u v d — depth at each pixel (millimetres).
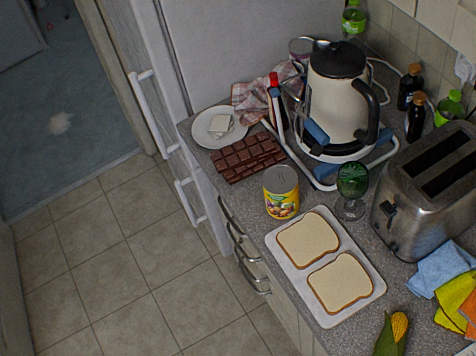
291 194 980
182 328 1871
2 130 2707
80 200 2310
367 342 868
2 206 2360
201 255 2051
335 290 915
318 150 1027
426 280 894
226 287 1950
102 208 2264
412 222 828
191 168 1463
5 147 2615
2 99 2885
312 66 928
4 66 3035
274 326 1828
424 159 894
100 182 2358
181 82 1210
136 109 2144
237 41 1191
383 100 1210
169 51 1119
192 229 2131
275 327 1825
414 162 878
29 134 2643
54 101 2776
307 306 925
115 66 1915
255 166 1117
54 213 2287
